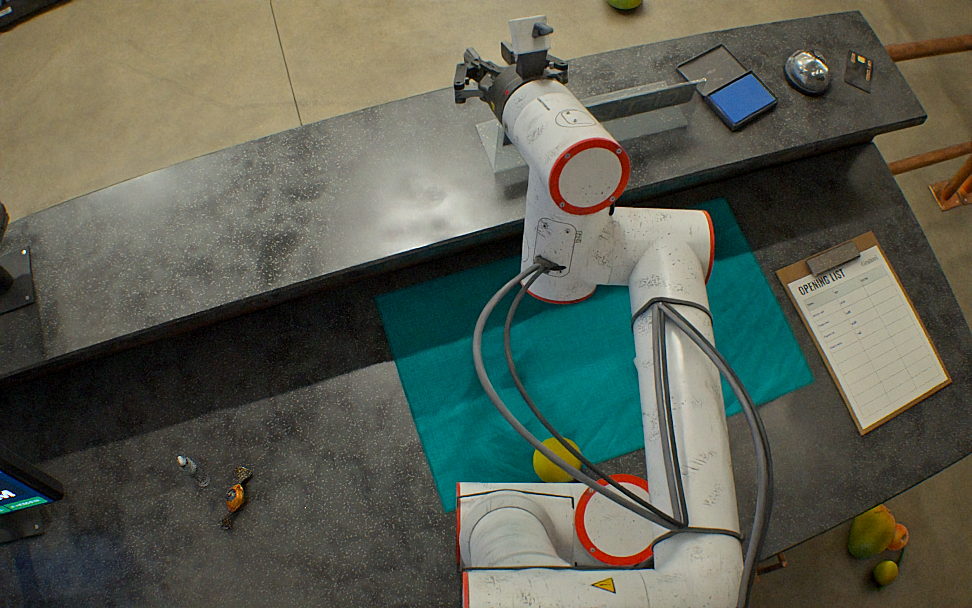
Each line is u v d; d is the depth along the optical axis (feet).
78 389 4.187
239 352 4.337
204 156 4.148
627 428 4.298
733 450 4.284
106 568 3.823
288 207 4.057
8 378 3.650
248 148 4.179
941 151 7.340
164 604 3.785
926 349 4.557
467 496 3.426
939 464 4.297
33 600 3.695
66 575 3.779
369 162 4.180
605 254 2.794
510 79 2.921
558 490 3.524
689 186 4.879
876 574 6.769
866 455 4.303
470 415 4.279
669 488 2.310
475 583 2.130
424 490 4.119
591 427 4.291
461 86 3.069
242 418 4.200
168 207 4.023
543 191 2.680
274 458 4.131
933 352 4.552
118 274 3.866
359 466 4.146
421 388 4.321
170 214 4.009
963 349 4.590
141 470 4.048
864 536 6.734
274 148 4.186
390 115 4.298
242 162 4.145
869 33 4.800
